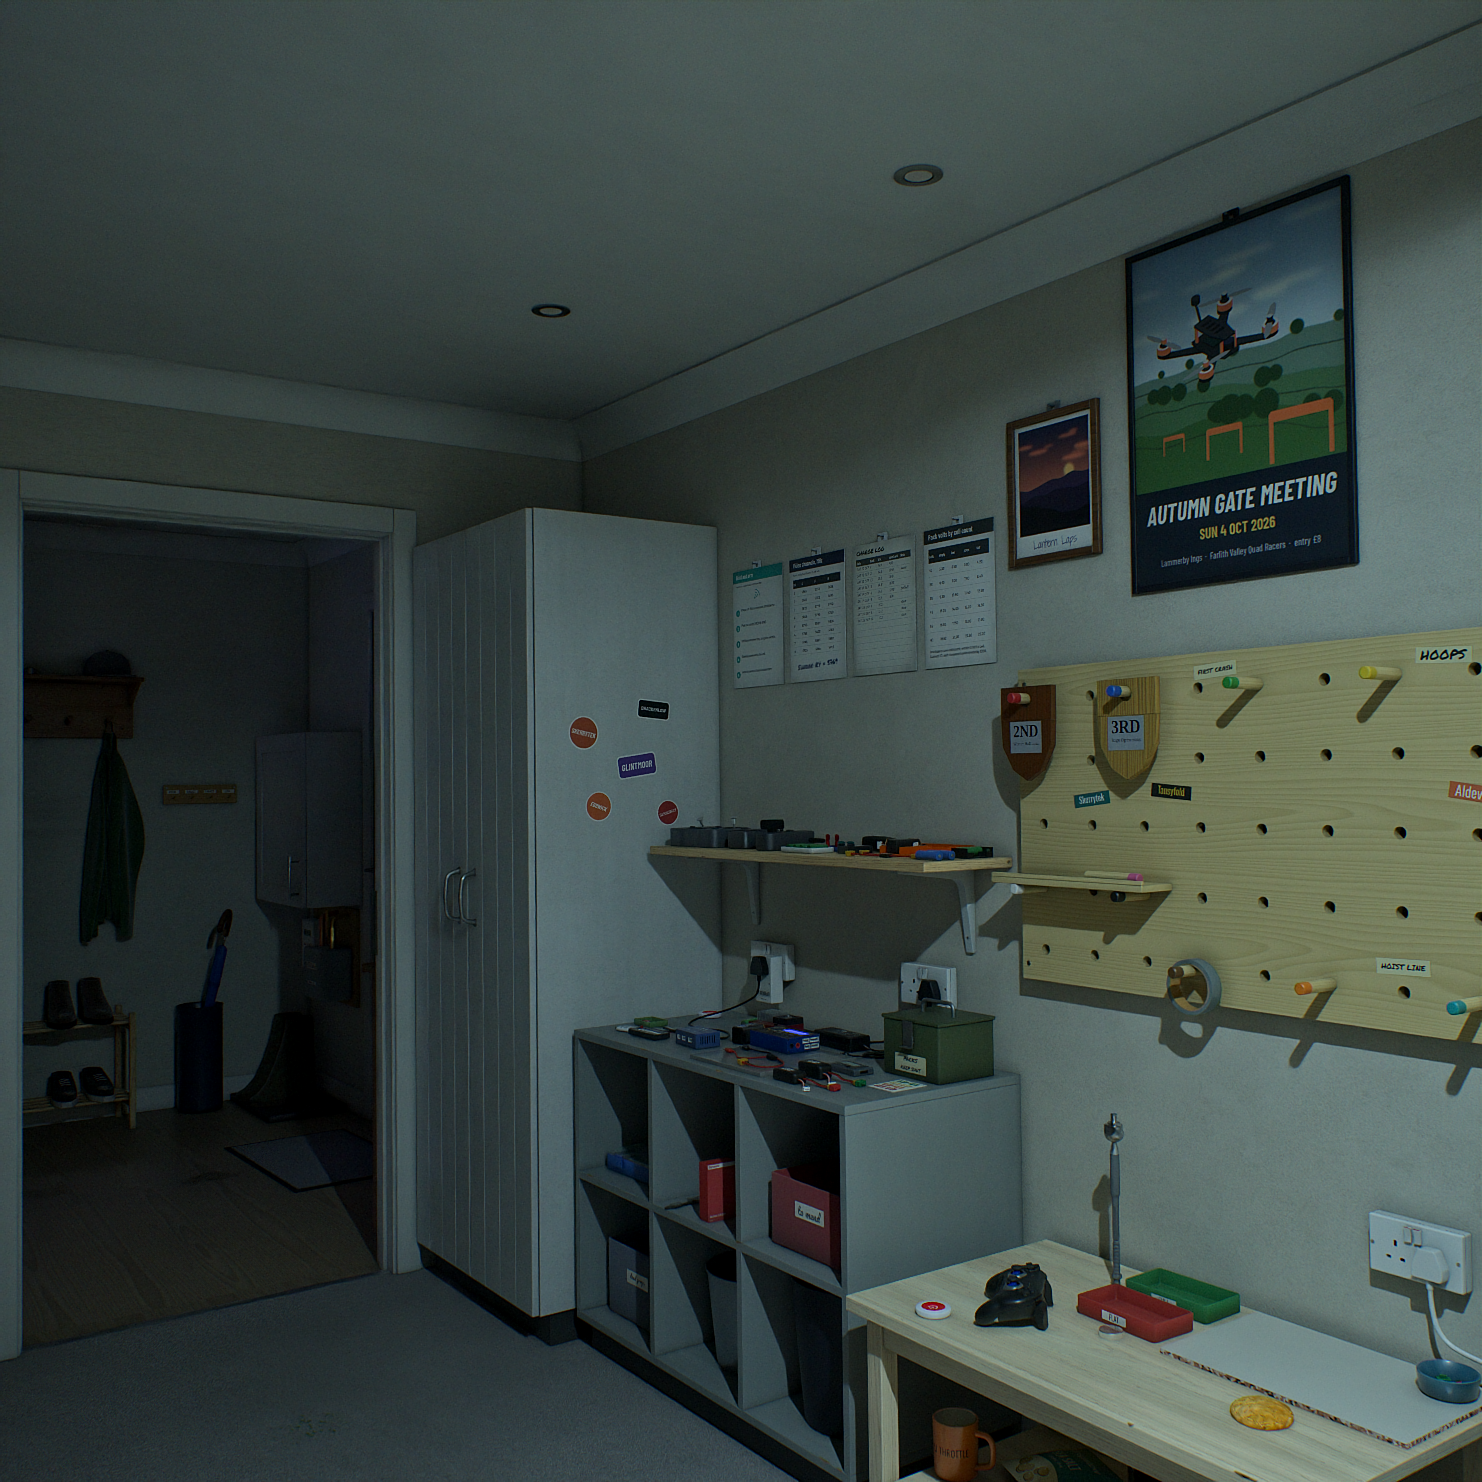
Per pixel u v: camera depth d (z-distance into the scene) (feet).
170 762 19.810
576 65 6.958
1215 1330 7.491
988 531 9.616
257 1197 15.329
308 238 9.125
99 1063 19.176
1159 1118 8.453
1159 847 8.307
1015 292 9.422
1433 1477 7.085
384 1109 13.038
